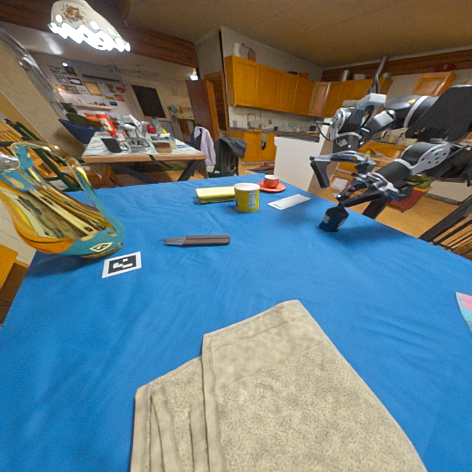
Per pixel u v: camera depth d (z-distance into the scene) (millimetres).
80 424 149
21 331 205
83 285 263
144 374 181
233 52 2567
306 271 328
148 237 376
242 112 3393
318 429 141
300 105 3737
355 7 1780
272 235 423
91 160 1051
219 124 4240
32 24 2163
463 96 419
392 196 403
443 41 2240
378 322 253
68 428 147
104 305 240
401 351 221
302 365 177
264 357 183
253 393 156
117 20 2480
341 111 353
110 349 197
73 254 267
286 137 2104
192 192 612
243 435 135
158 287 271
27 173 202
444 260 396
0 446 136
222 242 367
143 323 224
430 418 171
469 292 318
